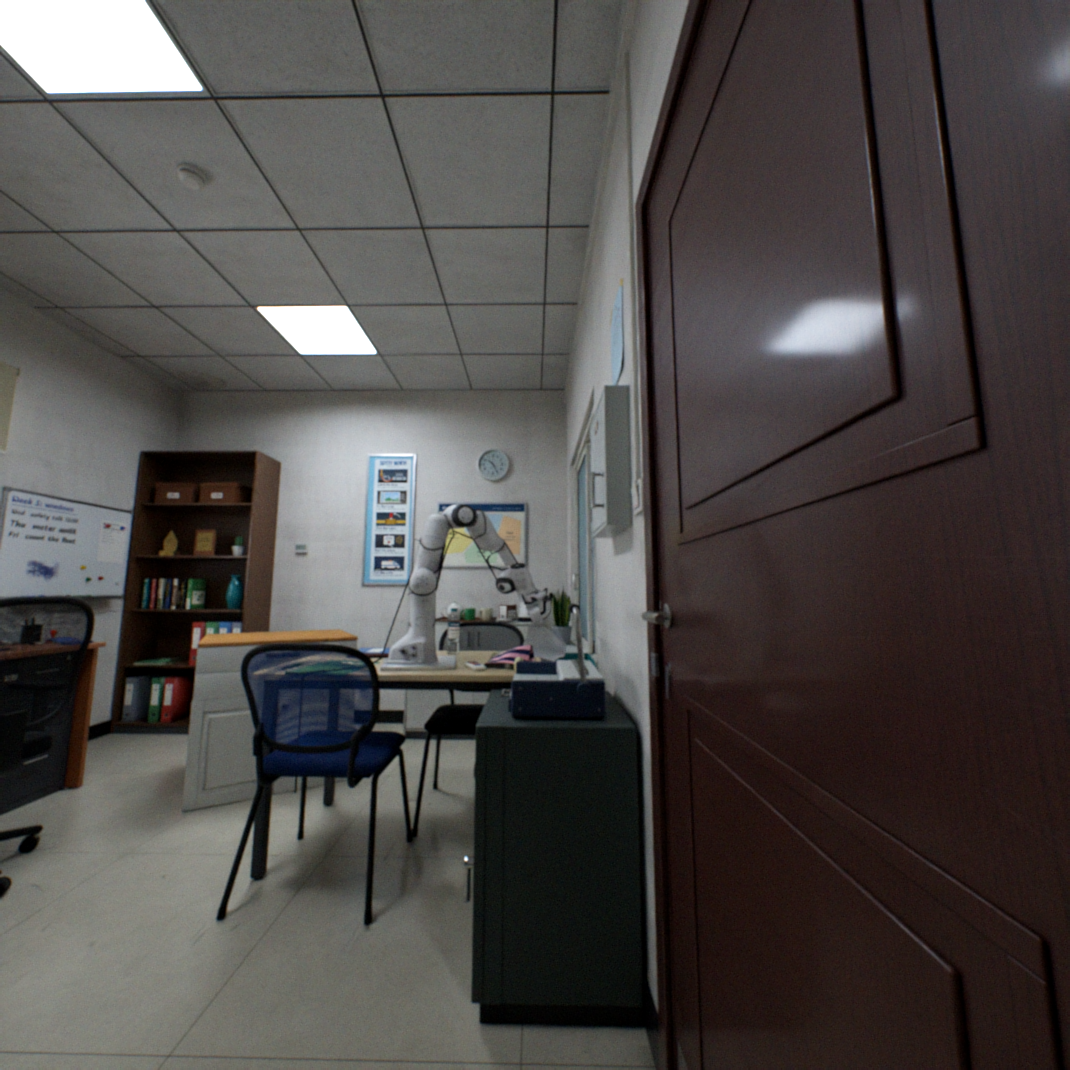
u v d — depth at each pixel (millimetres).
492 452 3954
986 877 291
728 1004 660
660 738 1006
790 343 504
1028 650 266
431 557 1980
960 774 308
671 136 960
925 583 336
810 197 468
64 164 1907
